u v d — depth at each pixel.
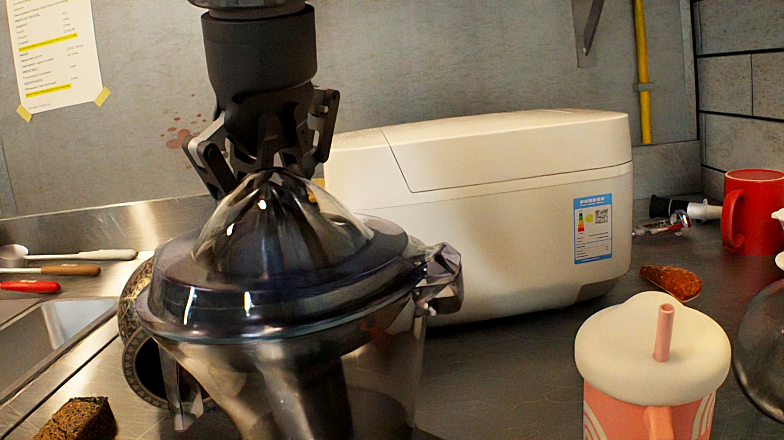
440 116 0.912
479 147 0.451
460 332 0.507
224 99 0.321
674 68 0.871
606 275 0.488
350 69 0.901
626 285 0.558
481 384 0.411
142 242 0.971
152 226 0.963
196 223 0.957
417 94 0.905
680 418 0.219
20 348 0.643
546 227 0.469
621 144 0.466
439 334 0.509
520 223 0.466
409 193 0.454
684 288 0.500
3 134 0.957
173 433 0.382
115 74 0.921
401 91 0.905
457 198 0.458
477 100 0.902
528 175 0.457
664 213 0.757
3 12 0.902
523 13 0.866
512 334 0.488
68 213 0.967
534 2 0.861
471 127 0.482
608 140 0.460
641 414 0.223
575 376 0.401
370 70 0.900
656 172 0.895
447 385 0.417
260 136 0.342
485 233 0.466
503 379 0.414
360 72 0.902
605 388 0.229
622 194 0.474
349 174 0.457
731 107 0.780
